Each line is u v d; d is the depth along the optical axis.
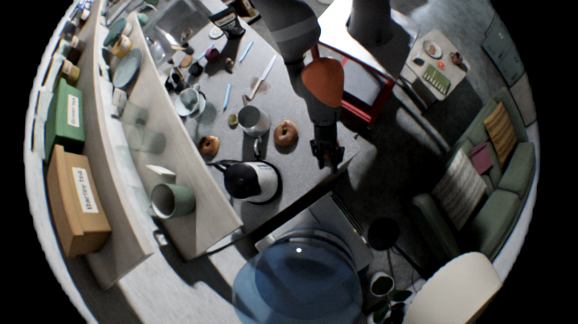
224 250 0.743
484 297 0.195
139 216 0.493
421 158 1.627
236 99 1.034
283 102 0.982
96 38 0.347
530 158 0.680
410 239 1.552
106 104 0.608
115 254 0.228
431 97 1.529
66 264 0.185
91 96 0.287
